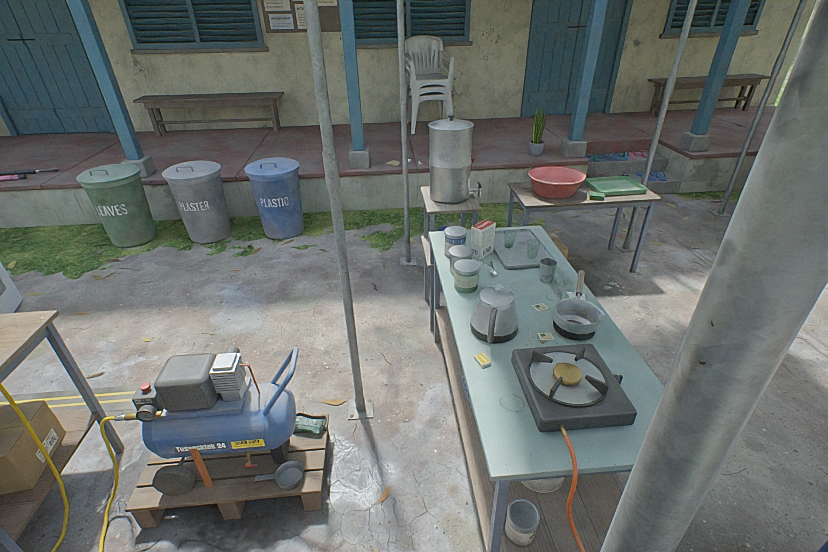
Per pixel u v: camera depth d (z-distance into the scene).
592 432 1.266
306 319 2.971
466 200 2.508
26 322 1.681
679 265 3.468
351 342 2.040
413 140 5.152
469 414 1.939
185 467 1.742
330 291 3.254
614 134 5.183
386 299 3.152
